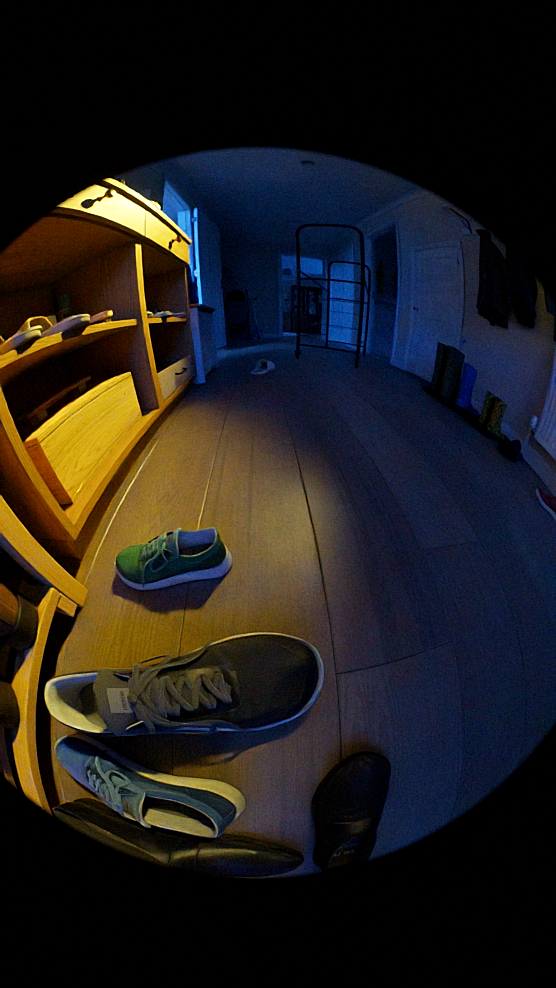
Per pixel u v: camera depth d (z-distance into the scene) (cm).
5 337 16.5
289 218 120.9
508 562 27.4
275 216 117.3
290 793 10.7
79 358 44.0
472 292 46.7
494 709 10.0
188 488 45.4
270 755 15.0
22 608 15.2
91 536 36.4
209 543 32.8
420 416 76.8
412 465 50.1
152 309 63.7
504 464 55.1
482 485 44.9
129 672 14.5
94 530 37.4
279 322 357.0
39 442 22.9
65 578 24.2
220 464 50.8
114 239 15.7
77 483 33.2
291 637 21.7
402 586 28.7
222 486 45.4
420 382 138.9
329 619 26.8
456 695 15.2
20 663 12.7
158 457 54.7
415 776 8.3
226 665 18.2
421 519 37.4
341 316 289.5
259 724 15.9
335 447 55.1
